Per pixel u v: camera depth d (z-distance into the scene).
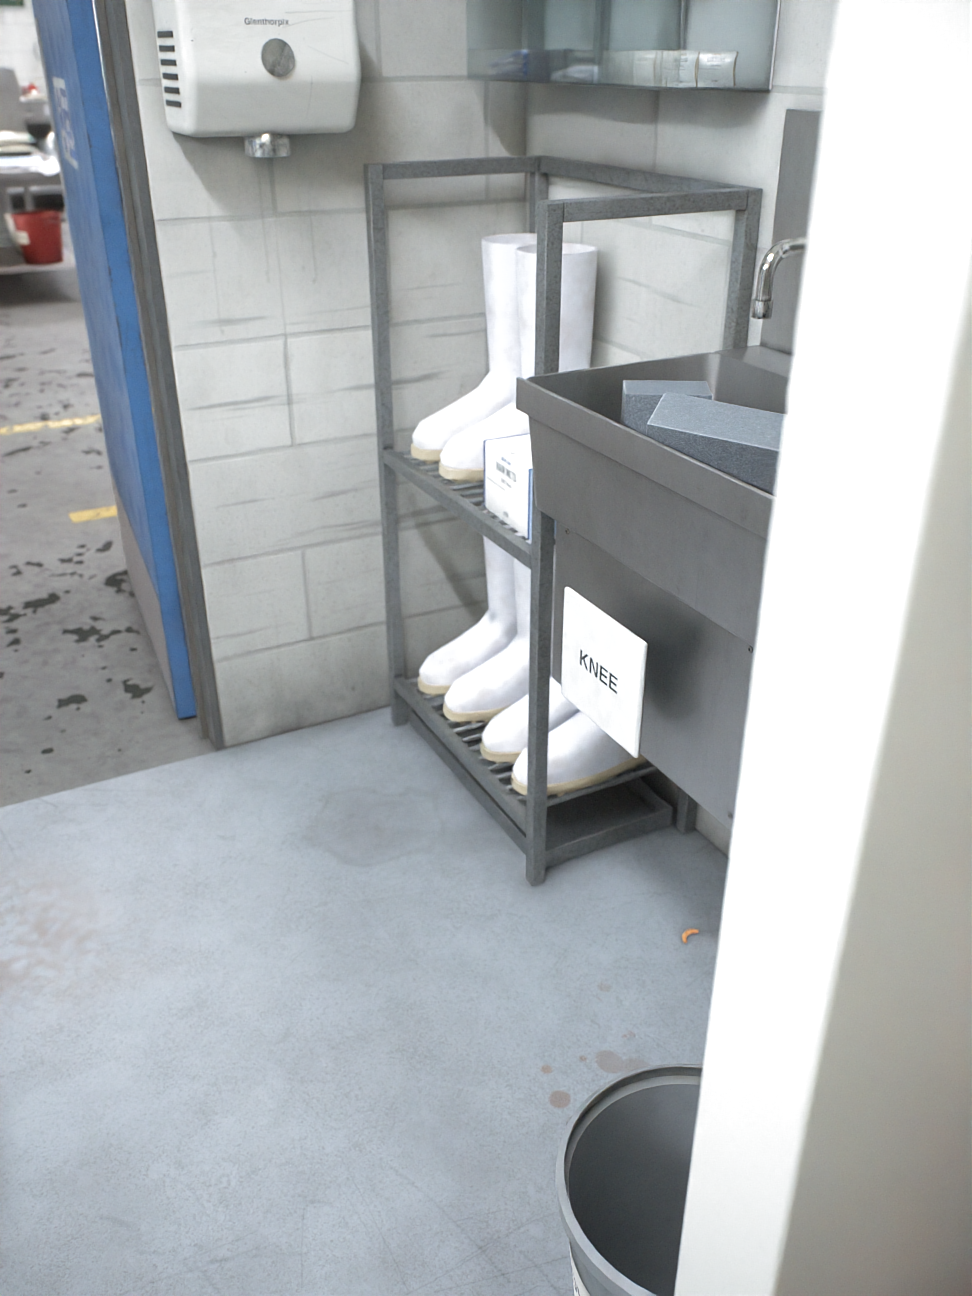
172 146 1.770
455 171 1.913
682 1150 1.162
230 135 1.691
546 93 1.946
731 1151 0.638
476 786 2.110
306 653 2.277
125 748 2.285
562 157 1.947
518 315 1.939
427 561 2.320
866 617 0.448
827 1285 0.665
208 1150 1.455
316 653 2.288
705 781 1.351
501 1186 1.409
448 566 2.349
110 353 2.218
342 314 2.014
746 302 1.601
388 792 2.151
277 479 2.089
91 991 1.699
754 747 0.533
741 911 0.574
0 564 3.093
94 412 4.370
